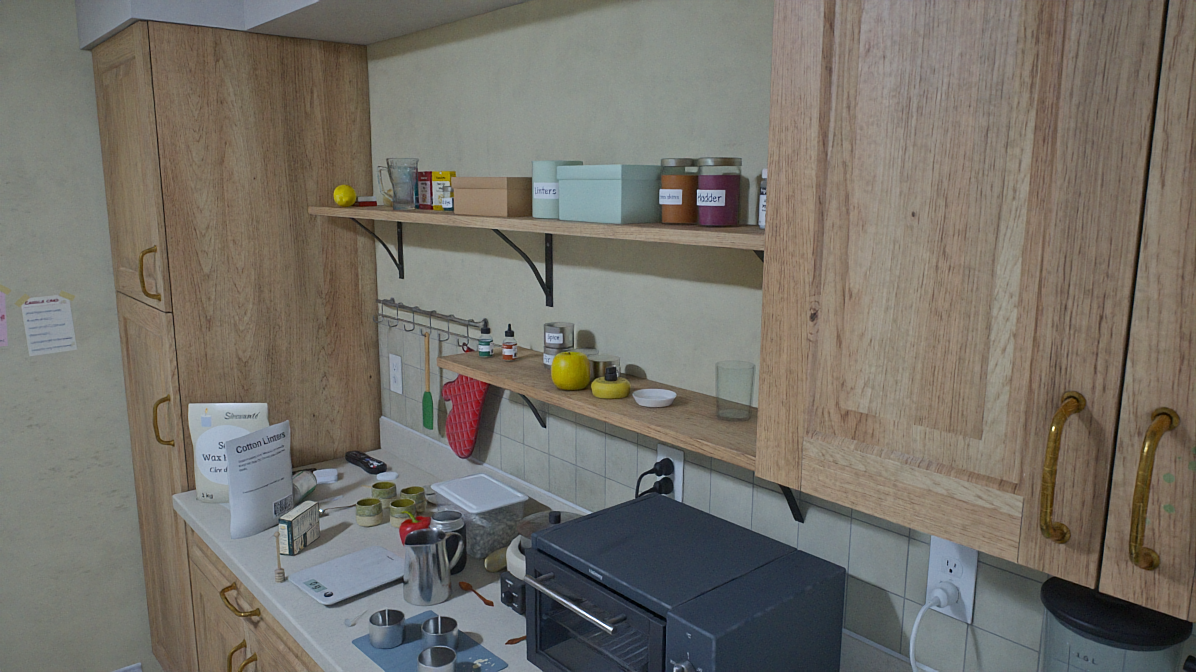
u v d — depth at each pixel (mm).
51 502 2629
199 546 2179
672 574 1250
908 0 839
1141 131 698
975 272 819
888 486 919
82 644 2744
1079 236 743
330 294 2453
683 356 1596
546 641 1432
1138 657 1040
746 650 1128
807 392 988
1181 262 687
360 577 1728
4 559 2566
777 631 1172
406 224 2366
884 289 896
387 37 2291
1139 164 701
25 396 2544
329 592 1659
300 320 2405
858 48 887
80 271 2594
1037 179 771
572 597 1458
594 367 1630
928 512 886
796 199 967
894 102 863
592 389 1536
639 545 1349
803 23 933
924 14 828
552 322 1780
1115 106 710
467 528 1856
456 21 2055
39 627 2654
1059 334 766
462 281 2173
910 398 888
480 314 2125
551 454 1944
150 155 2097
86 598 2733
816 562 1291
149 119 2080
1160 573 725
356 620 1594
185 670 2479
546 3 1785
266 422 2164
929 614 1253
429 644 1465
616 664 1368
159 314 2212
